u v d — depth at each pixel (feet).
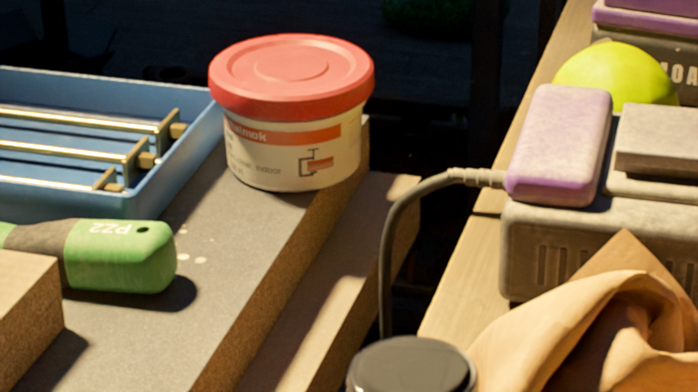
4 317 1.975
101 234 2.217
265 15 10.598
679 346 1.754
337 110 2.457
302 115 2.435
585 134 2.071
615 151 2.005
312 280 2.515
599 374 1.601
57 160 2.647
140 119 2.793
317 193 2.547
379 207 2.754
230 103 2.469
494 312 2.048
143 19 10.549
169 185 2.489
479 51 4.972
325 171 2.533
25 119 2.752
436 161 6.656
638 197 1.992
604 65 2.326
